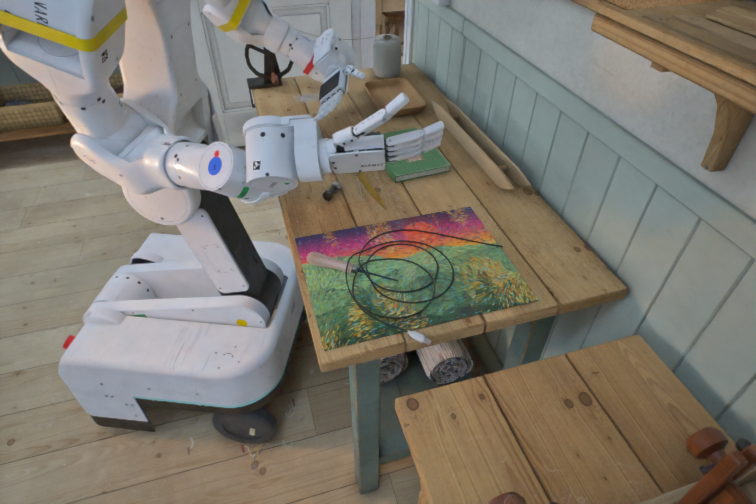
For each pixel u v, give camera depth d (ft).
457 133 4.245
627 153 2.743
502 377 2.534
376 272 3.023
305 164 2.284
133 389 4.128
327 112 3.835
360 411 3.398
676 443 2.266
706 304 2.460
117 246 6.886
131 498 4.323
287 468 4.527
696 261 2.469
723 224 2.253
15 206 7.596
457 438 2.282
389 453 4.034
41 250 6.819
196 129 3.470
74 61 2.251
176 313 4.226
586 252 3.174
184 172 2.543
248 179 2.302
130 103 2.825
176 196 3.287
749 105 1.346
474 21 4.199
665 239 2.634
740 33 1.574
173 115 2.997
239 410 4.218
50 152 8.837
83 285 6.306
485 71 4.178
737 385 2.375
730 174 2.205
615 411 2.389
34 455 4.614
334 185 3.637
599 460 2.205
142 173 2.715
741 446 1.824
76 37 2.065
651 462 2.198
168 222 3.455
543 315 2.839
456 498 2.080
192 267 4.583
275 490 4.377
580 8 2.928
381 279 2.977
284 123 2.310
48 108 8.119
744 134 2.108
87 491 4.367
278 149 2.289
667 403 2.422
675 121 2.433
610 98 2.830
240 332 4.163
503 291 2.903
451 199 3.617
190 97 3.179
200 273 4.602
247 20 4.159
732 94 1.387
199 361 3.938
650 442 2.269
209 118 3.556
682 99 2.371
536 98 3.548
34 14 2.024
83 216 7.408
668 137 2.491
